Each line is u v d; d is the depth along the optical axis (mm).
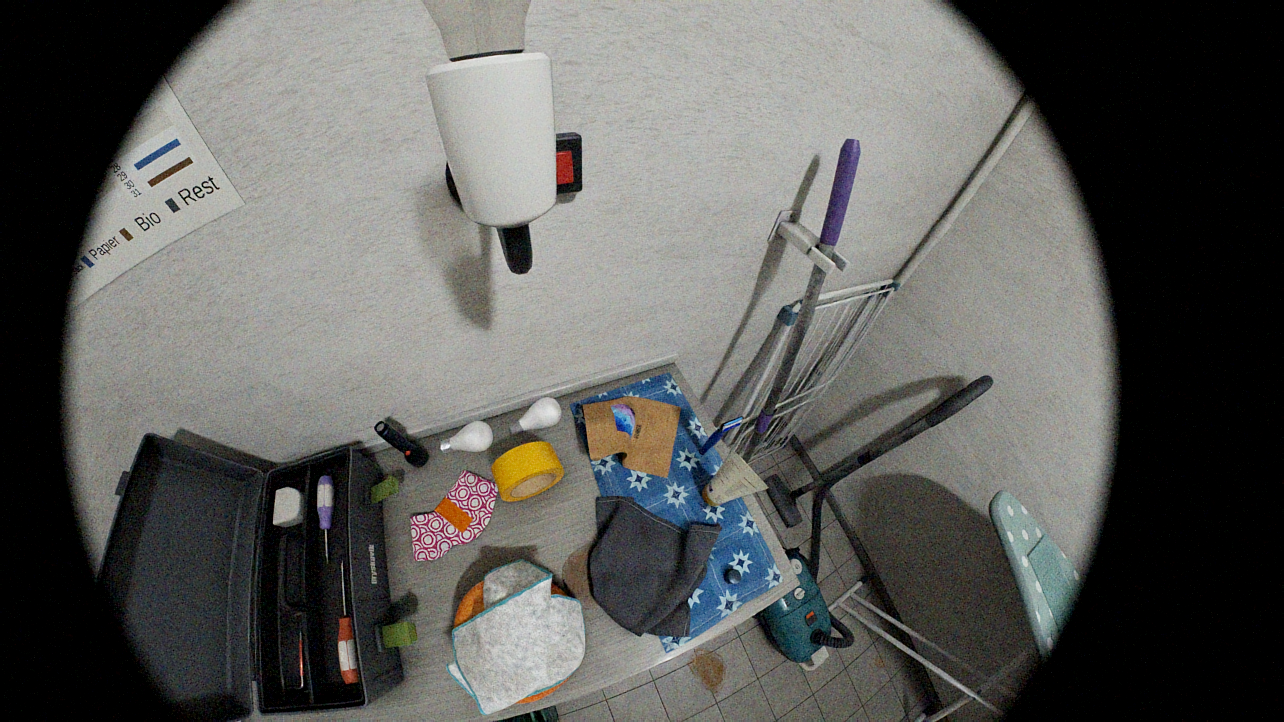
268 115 141
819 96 266
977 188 440
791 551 1013
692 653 983
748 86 248
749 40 205
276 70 121
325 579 357
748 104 266
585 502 507
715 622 393
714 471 534
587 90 224
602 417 533
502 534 475
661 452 544
